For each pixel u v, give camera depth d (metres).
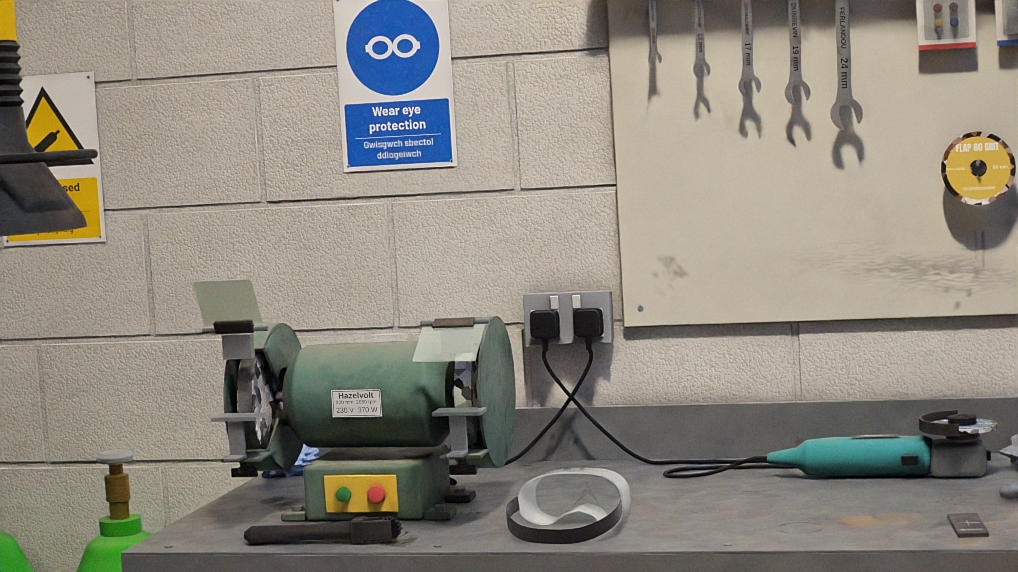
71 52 3.262
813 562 2.383
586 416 3.050
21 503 3.371
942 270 2.951
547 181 3.094
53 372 3.330
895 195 2.956
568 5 3.057
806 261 2.998
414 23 3.115
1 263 3.333
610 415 3.081
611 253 3.082
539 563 2.465
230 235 3.229
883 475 2.809
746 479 2.861
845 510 2.603
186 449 3.287
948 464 2.767
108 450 3.195
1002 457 2.911
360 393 2.701
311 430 2.739
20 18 3.278
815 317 3.004
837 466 2.808
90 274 3.295
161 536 2.692
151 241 3.263
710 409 3.043
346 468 2.713
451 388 2.744
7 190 2.447
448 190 3.134
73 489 3.345
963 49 2.910
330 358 2.742
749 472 2.915
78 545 3.354
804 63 2.968
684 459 3.055
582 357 3.111
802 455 2.826
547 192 3.099
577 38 3.059
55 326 3.321
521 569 2.472
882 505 2.620
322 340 3.210
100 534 3.173
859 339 3.005
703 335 3.061
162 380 3.285
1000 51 2.898
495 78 3.096
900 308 2.972
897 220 2.959
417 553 2.503
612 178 3.069
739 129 3.001
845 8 2.912
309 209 3.192
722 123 3.006
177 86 3.223
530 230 3.109
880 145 2.954
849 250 2.981
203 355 3.262
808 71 2.967
